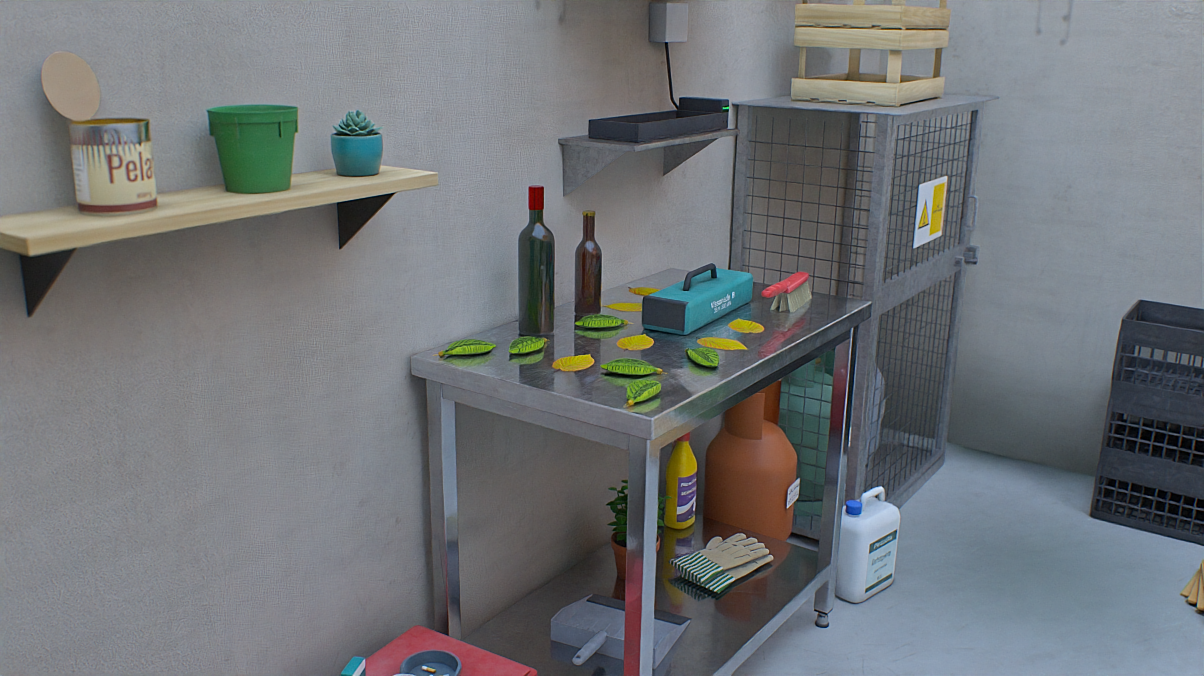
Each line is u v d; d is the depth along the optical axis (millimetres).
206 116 1607
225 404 1729
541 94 2250
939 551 3109
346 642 2058
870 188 3867
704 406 1889
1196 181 3251
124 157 1368
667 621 2371
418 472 2144
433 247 2065
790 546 2728
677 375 1960
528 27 2178
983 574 2981
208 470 1724
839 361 2512
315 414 1893
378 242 1944
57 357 1479
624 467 2800
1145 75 3267
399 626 2178
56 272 1362
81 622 1580
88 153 1356
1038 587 2914
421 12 1929
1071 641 2657
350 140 1708
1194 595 2839
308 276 1825
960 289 3500
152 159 1417
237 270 1703
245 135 1527
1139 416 3174
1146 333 3111
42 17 1378
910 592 2884
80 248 1479
